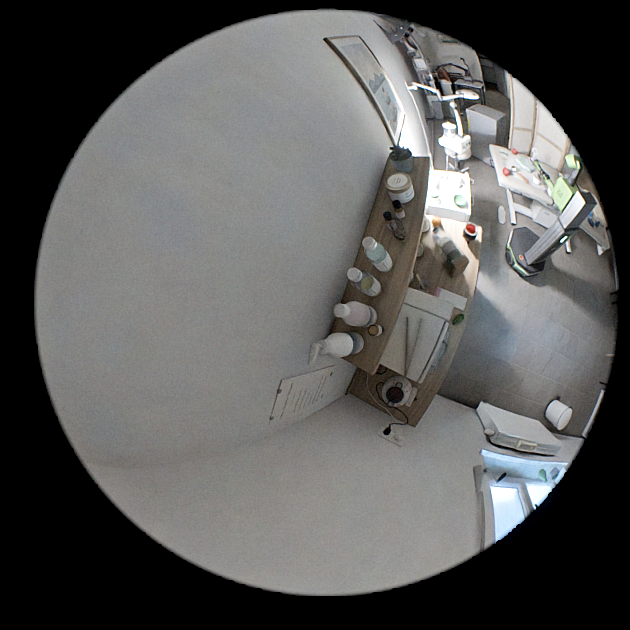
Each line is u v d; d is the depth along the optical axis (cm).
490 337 111.9
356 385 101.1
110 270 8.9
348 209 46.0
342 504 25.2
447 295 77.7
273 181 25.7
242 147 18.0
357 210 49.8
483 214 121.9
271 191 26.4
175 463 17.8
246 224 25.4
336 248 47.6
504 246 106.9
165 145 8.3
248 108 13.7
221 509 12.5
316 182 33.5
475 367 116.3
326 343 36.9
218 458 29.0
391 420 80.3
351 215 48.1
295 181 29.3
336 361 71.9
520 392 73.7
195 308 22.5
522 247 78.8
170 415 19.4
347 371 88.2
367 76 22.5
